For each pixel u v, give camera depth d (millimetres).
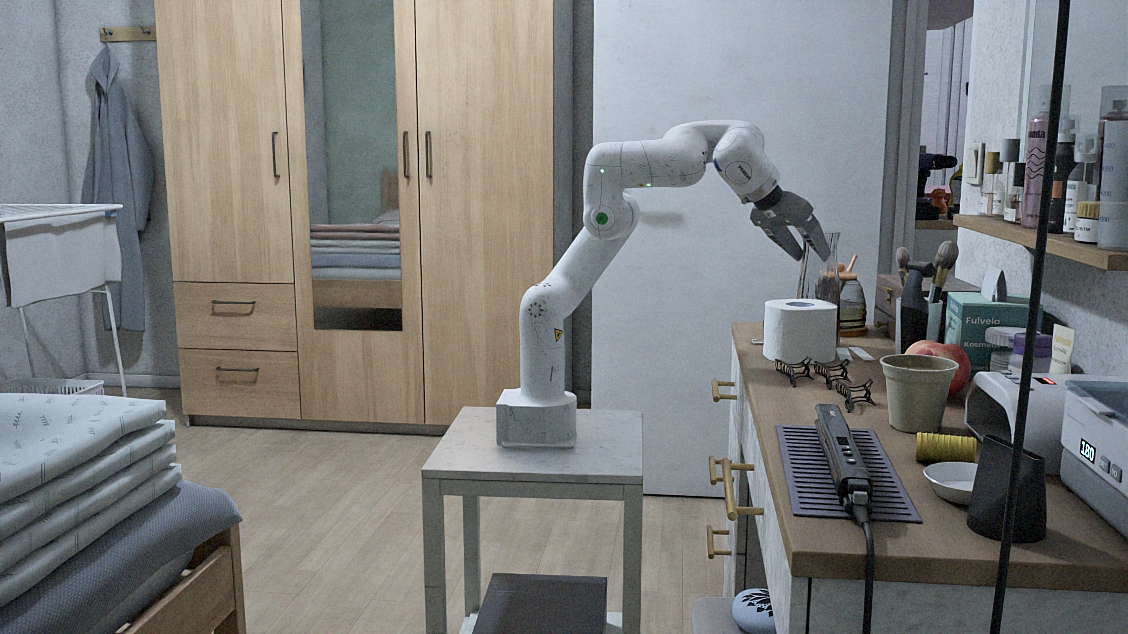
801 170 2796
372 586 2409
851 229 2807
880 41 2704
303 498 3011
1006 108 1679
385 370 3606
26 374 4021
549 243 3438
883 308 1794
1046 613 819
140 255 4214
